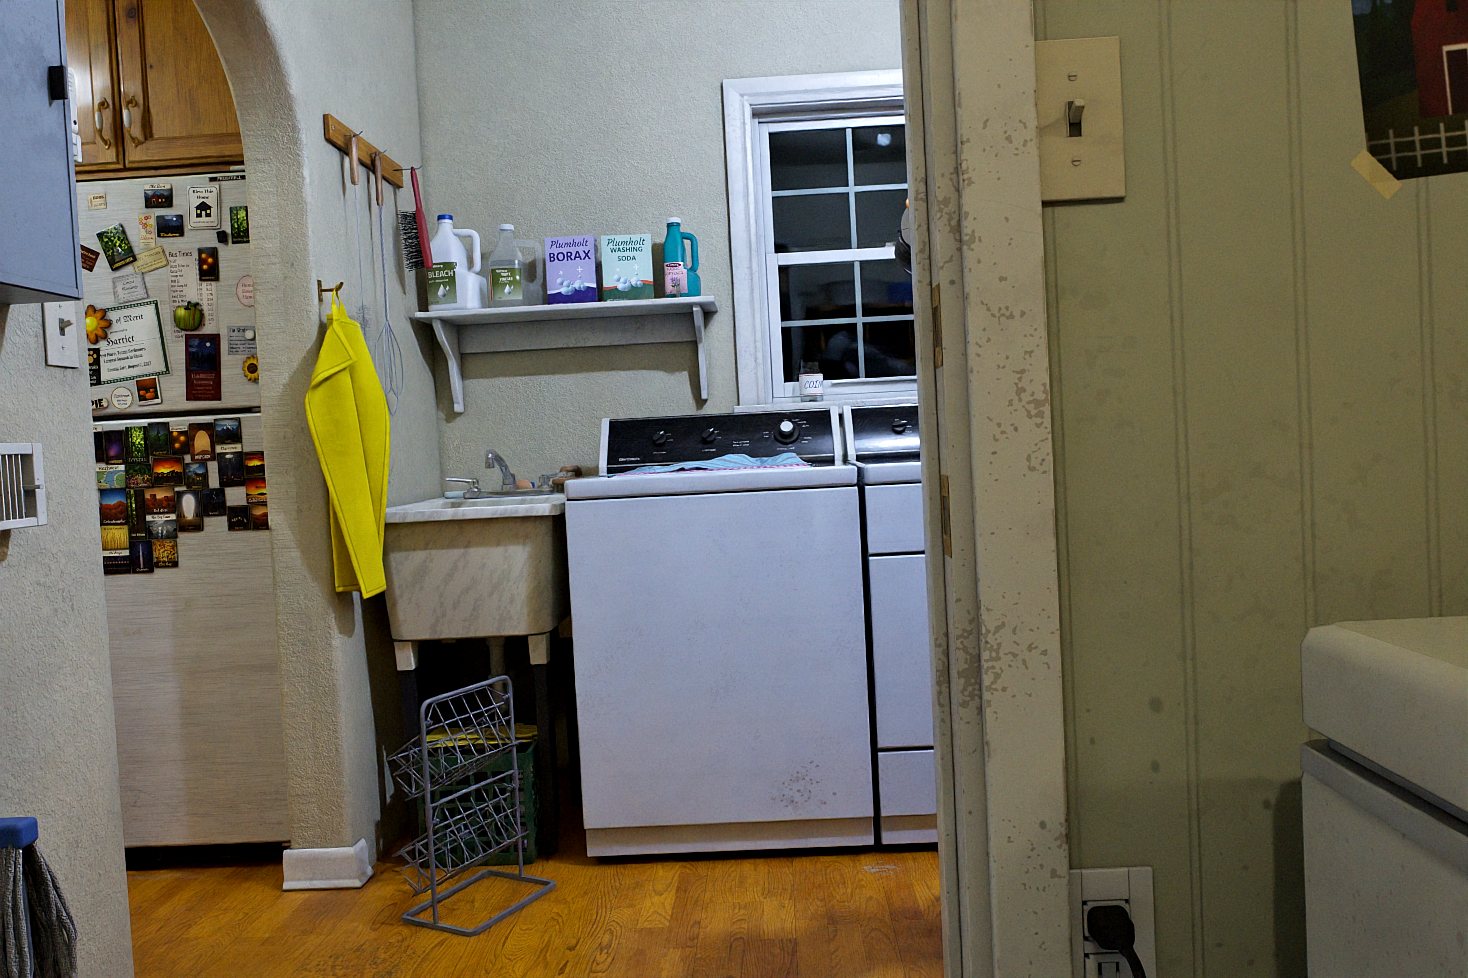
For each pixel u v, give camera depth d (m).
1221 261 0.793
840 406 3.314
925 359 0.839
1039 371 0.785
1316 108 0.787
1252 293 0.793
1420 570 0.797
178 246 2.639
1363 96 0.785
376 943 2.251
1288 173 0.789
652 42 3.338
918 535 2.540
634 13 3.336
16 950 1.063
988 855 0.809
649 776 2.578
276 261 2.519
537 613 2.654
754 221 3.339
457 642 3.080
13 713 1.461
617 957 2.136
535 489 3.127
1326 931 0.681
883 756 2.565
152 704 2.683
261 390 2.533
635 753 2.577
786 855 2.616
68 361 1.608
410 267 3.051
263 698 2.675
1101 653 0.805
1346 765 0.656
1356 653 0.635
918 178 0.834
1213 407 0.797
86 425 1.651
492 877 2.573
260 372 2.532
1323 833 0.679
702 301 3.135
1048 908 0.799
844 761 2.565
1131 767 0.808
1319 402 0.795
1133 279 0.795
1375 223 0.789
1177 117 0.790
